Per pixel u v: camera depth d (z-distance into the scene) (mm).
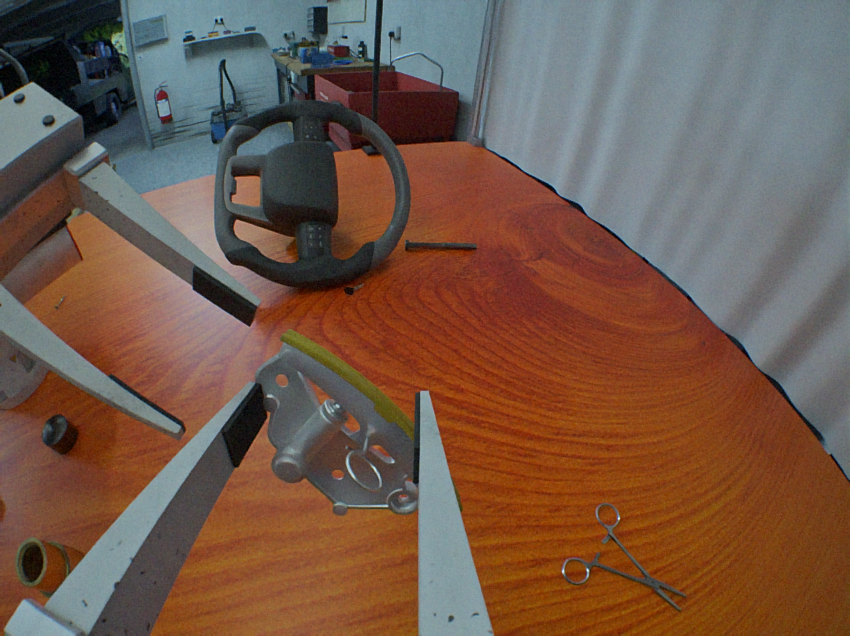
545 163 908
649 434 395
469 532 307
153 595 55
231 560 257
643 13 479
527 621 246
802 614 194
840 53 203
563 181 856
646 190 647
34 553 161
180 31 2536
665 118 548
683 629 223
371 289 540
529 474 354
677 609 237
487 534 306
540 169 931
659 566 276
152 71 2670
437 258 613
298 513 302
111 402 89
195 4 2407
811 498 308
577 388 441
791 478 337
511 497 335
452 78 1481
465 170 926
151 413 94
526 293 569
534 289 579
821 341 383
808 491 317
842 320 341
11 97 70
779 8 256
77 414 320
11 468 238
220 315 472
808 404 409
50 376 346
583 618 245
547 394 431
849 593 186
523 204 809
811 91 277
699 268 592
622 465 364
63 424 281
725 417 417
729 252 515
